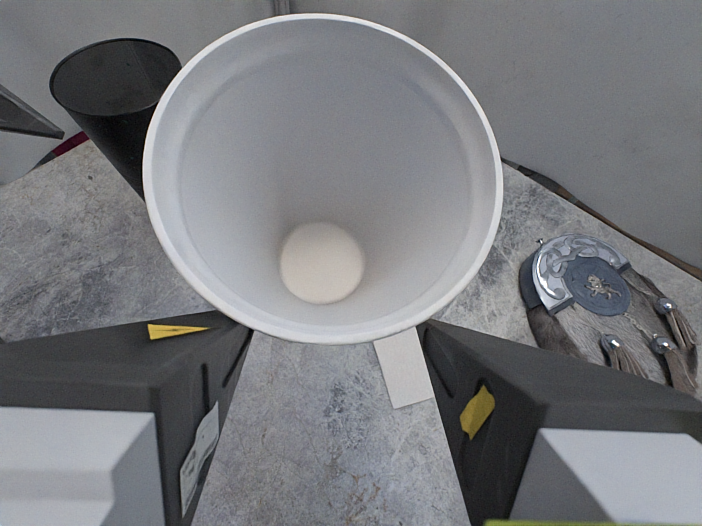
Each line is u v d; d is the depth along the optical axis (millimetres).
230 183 109
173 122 77
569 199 793
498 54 435
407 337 381
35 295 377
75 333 53
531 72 416
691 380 343
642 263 458
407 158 115
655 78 357
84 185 448
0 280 382
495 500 51
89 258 402
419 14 471
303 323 75
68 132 477
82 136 738
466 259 79
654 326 367
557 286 381
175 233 72
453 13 426
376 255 164
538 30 384
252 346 369
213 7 522
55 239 409
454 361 70
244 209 124
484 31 424
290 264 179
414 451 335
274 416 340
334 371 364
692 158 375
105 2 408
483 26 420
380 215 150
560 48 380
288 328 69
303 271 179
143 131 261
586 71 385
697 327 420
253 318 67
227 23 552
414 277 101
